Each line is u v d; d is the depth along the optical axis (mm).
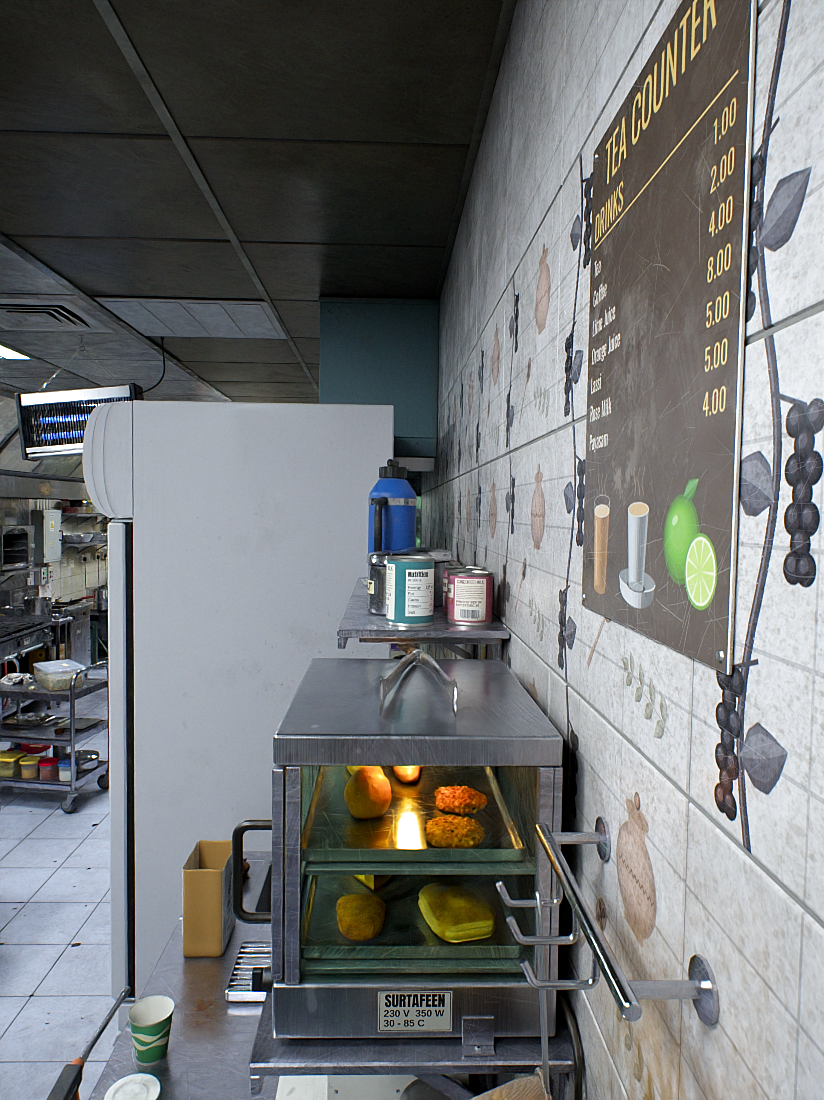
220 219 1991
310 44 1240
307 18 1175
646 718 535
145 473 2025
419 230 2055
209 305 2816
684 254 468
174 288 2637
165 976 1479
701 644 436
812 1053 326
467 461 1728
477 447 1542
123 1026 2103
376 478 2044
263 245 2194
